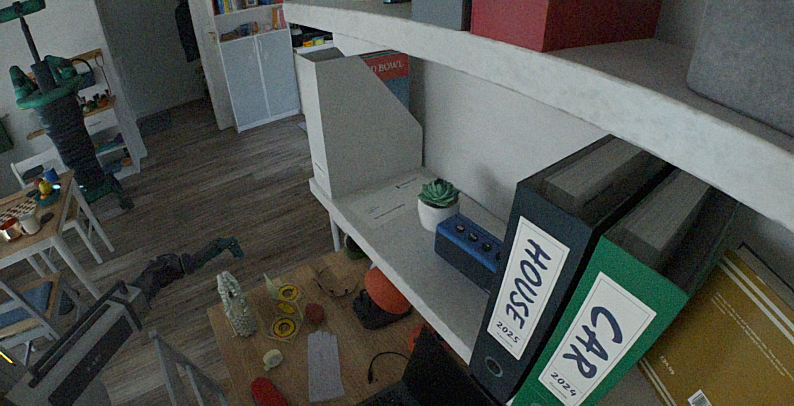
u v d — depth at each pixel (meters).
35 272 2.217
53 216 1.574
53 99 1.993
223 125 4.033
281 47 3.670
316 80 0.643
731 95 0.164
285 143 3.659
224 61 3.401
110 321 0.668
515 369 0.384
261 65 3.654
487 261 0.555
